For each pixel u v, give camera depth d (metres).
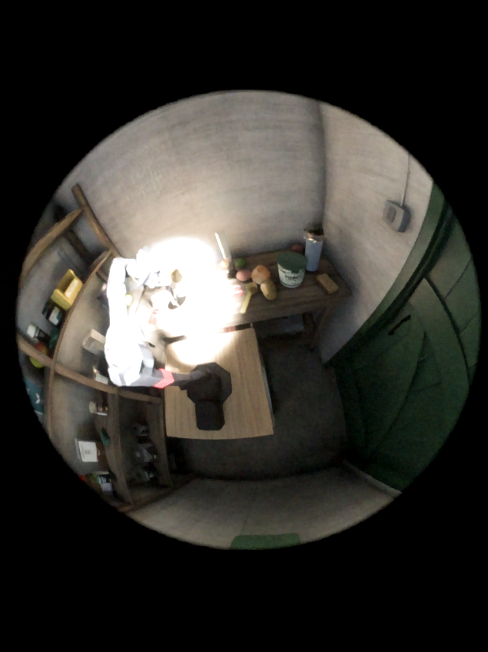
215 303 0.726
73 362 0.441
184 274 0.914
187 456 0.939
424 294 0.246
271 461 0.864
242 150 0.368
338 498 0.280
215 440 1.026
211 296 0.757
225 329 1.207
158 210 0.555
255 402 0.528
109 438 0.378
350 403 0.852
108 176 0.257
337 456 0.761
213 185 0.514
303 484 0.571
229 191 0.554
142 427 0.700
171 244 0.753
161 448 0.679
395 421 0.362
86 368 0.534
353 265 0.575
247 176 0.493
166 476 0.544
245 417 0.500
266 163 0.434
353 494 0.254
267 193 0.579
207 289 0.792
